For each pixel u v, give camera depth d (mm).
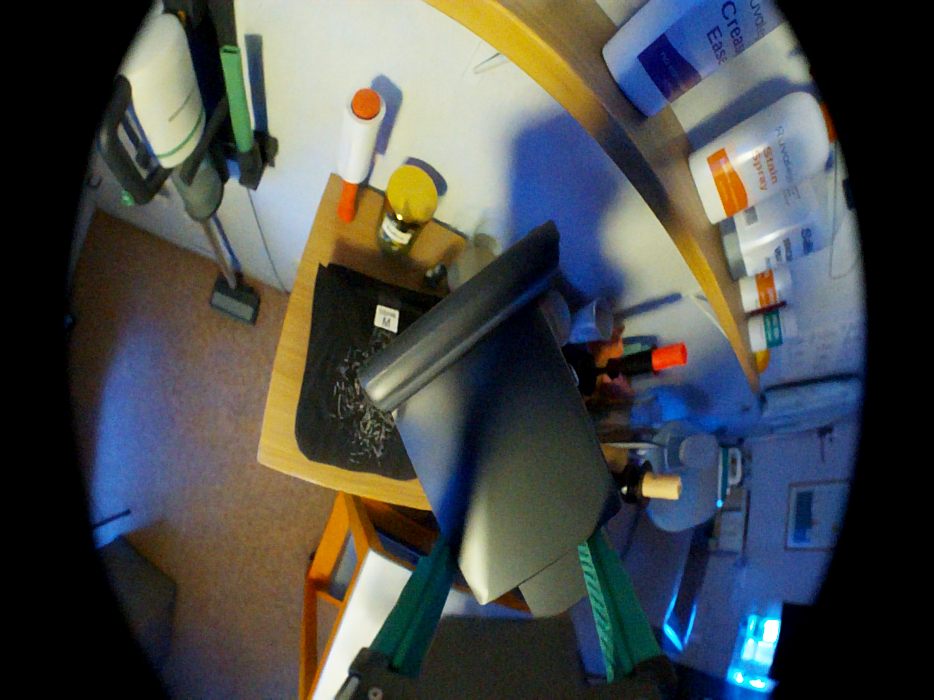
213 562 776
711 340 693
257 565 879
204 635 665
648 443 584
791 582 1095
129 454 629
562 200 461
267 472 976
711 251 223
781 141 132
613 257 546
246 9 209
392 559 463
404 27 262
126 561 471
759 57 142
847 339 359
